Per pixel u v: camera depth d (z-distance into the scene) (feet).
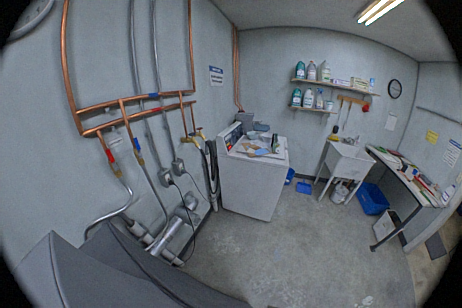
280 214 4.578
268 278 2.480
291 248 3.224
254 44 4.304
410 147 2.105
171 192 2.590
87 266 0.173
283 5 2.106
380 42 1.640
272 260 2.976
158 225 2.244
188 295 0.605
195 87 2.544
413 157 1.900
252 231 4.034
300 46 3.591
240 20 3.300
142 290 0.340
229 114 5.102
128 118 1.346
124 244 0.775
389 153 2.995
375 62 2.258
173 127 2.380
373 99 3.017
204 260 3.106
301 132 5.390
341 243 2.819
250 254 3.255
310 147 5.503
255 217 4.423
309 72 3.673
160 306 0.293
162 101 1.886
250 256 3.193
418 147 1.623
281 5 2.126
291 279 2.310
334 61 3.253
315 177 6.065
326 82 3.404
